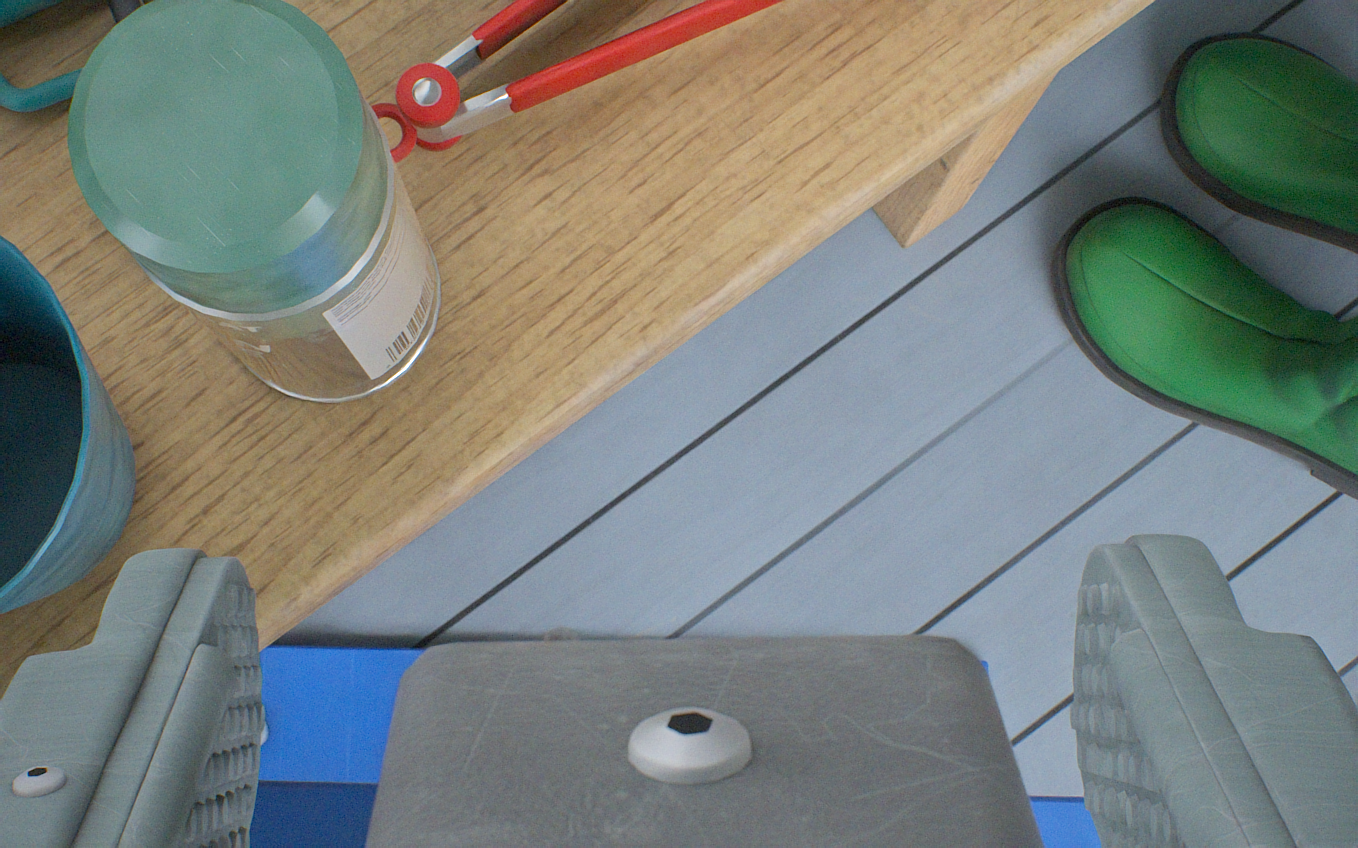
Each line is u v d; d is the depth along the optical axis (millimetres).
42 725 175
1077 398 1349
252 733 213
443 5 584
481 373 572
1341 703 178
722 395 1342
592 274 576
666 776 105
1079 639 217
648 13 586
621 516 1330
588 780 105
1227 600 198
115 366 569
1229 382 1284
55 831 160
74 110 407
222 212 402
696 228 579
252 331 463
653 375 1342
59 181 575
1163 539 208
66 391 565
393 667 1301
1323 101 1319
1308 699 178
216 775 195
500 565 1324
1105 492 1342
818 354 1347
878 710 112
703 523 1331
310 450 568
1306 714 176
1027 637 1329
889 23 588
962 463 1341
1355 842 158
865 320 1351
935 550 1334
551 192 579
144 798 166
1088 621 216
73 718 176
